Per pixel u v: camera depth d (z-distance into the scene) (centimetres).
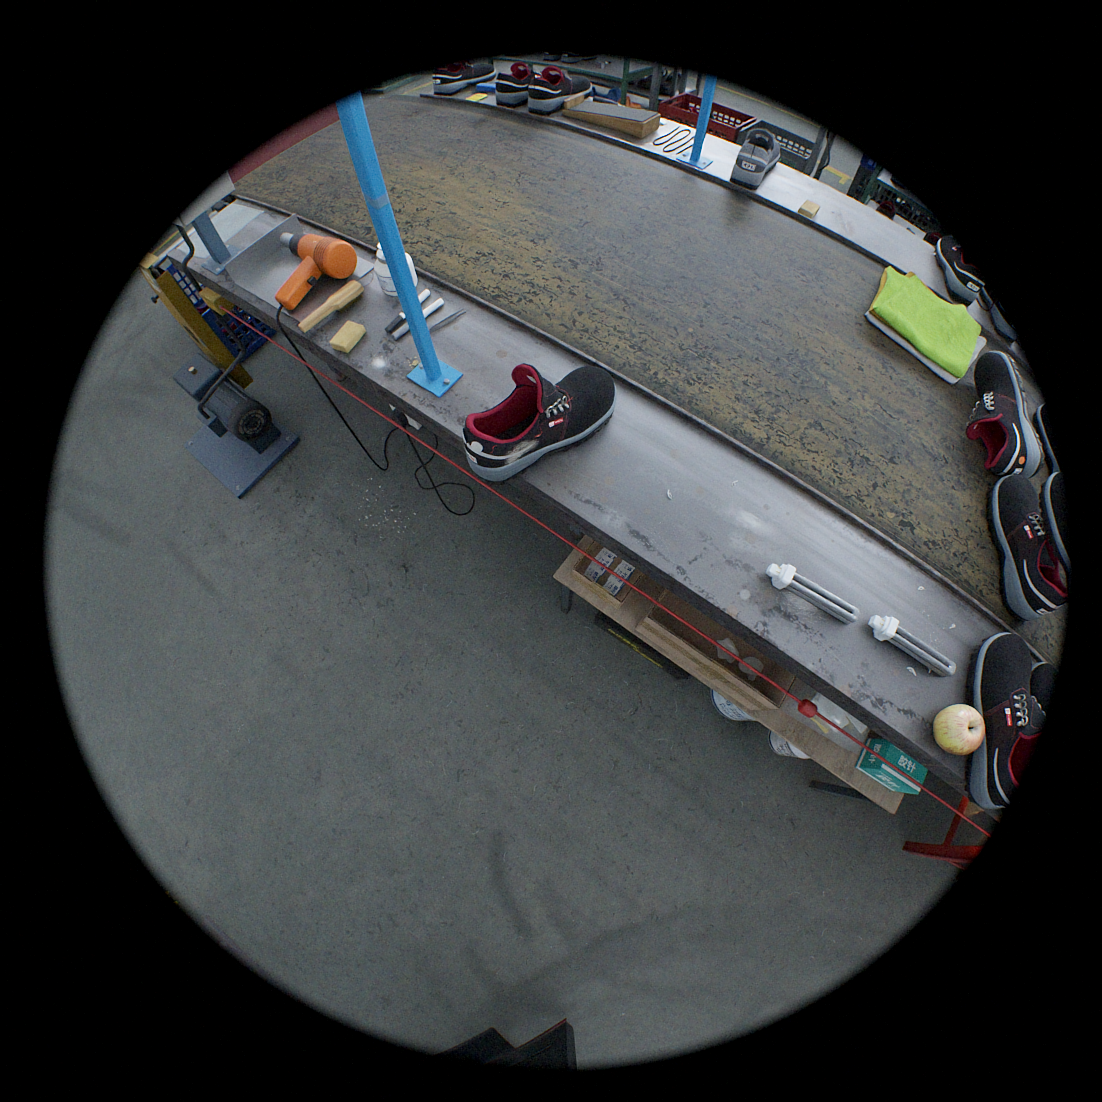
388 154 117.2
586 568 115.7
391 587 149.6
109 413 176.9
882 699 66.0
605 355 88.3
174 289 117.8
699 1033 104.2
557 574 115.8
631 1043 103.7
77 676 136.5
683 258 99.1
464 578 150.8
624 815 126.7
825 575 72.9
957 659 68.0
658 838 124.5
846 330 92.3
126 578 149.9
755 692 91.6
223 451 165.8
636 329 90.8
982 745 59.6
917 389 87.2
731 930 115.3
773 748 131.3
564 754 132.4
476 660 141.7
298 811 125.6
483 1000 108.7
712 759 131.9
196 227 88.4
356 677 139.5
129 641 141.9
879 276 99.8
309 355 184.5
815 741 101.9
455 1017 106.6
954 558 74.1
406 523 157.5
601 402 76.6
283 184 113.9
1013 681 59.2
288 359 184.0
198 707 135.1
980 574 73.1
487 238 101.1
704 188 110.2
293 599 147.9
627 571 114.0
